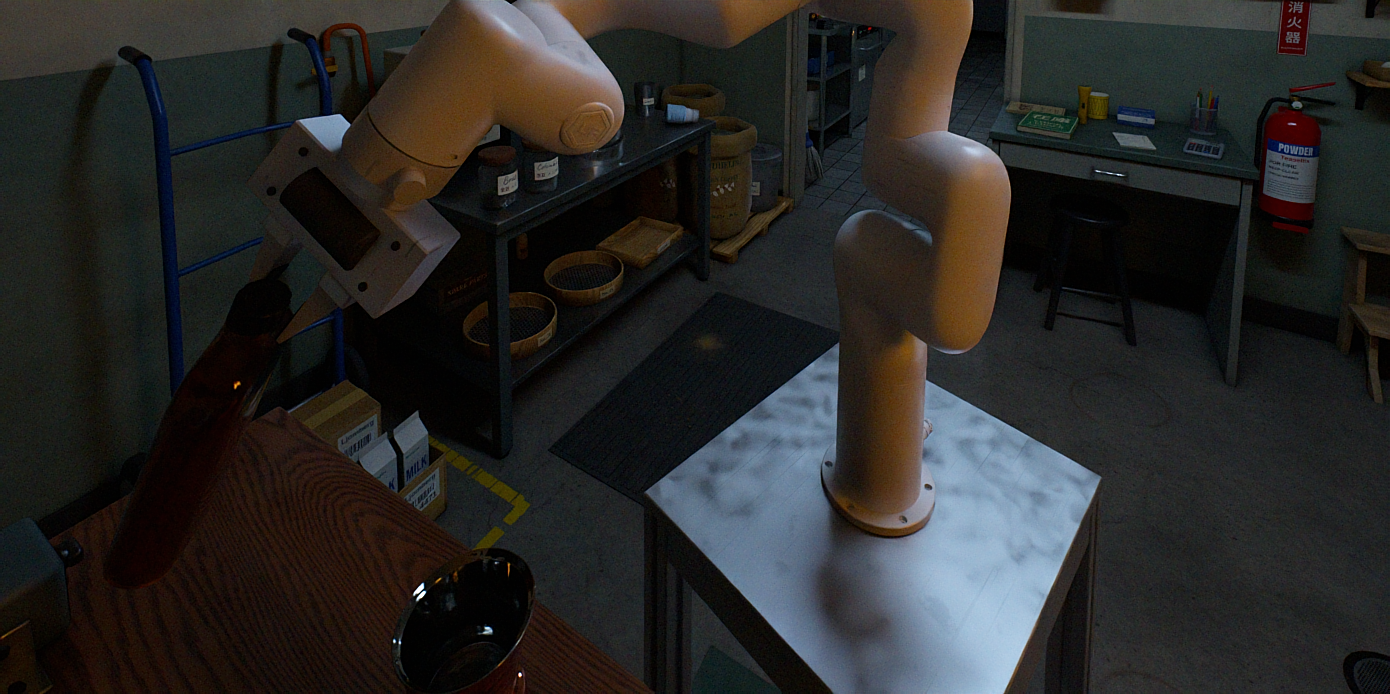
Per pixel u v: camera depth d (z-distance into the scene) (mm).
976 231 573
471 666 431
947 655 546
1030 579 610
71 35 1435
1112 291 2446
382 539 544
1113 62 2523
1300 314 2289
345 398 1658
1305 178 2129
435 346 1894
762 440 770
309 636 472
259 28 1752
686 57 3579
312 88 1881
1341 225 2218
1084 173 2175
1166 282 2486
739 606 593
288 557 530
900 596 592
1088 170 2168
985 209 576
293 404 1883
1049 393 1971
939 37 616
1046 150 2230
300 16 1842
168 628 479
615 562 1430
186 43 1613
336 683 444
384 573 516
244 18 1719
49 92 1410
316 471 612
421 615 402
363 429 1606
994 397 1951
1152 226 2471
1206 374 2072
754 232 2914
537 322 2004
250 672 450
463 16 400
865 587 599
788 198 3299
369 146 400
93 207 1484
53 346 1445
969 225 571
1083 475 726
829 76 4027
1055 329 2295
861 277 649
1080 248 2638
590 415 1860
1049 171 2230
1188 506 1594
